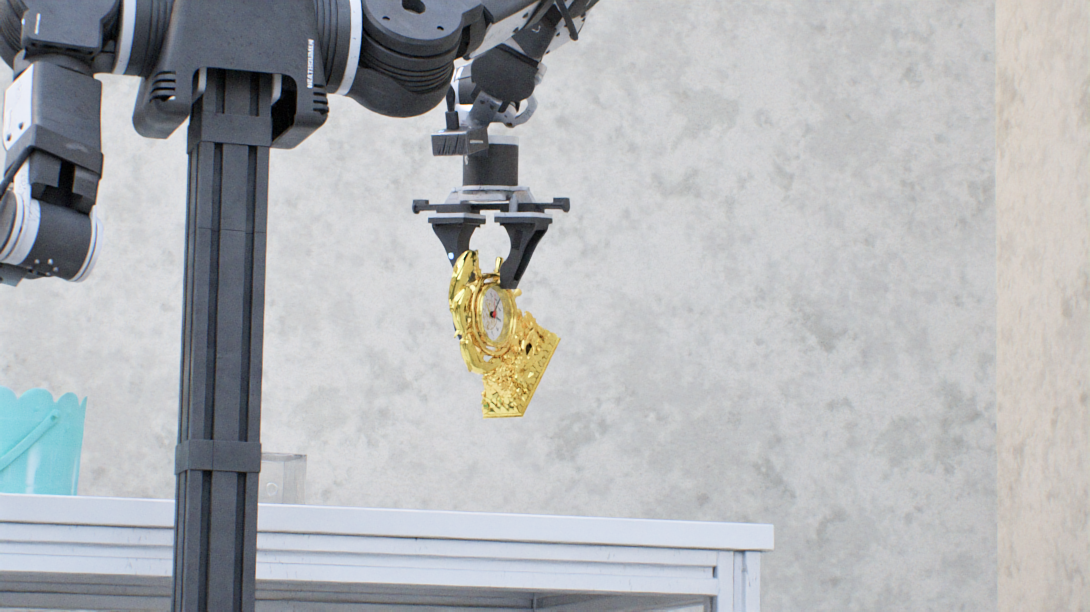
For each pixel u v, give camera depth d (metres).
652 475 3.869
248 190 2.529
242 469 2.483
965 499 3.980
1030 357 3.912
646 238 3.912
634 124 3.930
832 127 4.004
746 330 3.931
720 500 3.889
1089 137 3.775
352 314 3.793
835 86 4.014
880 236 4.001
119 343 3.710
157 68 2.495
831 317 3.966
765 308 3.943
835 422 3.946
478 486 3.805
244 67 2.502
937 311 4.007
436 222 2.933
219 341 2.494
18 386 3.669
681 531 2.909
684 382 3.898
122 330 3.713
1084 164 3.785
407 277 3.819
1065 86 3.854
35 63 2.446
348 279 3.798
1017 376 3.948
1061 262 3.835
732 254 3.941
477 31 2.634
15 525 2.749
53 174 2.404
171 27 2.493
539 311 3.860
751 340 3.931
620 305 3.890
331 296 3.789
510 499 3.814
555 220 3.883
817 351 3.954
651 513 3.861
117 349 3.708
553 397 3.848
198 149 2.530
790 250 3.964
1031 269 3.924
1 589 3.442
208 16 2.498
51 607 3.445
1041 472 3.858
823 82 4.010
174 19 2.493
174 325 3.731
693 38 3.969
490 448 3.817
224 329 2.497
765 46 3.995
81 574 2.766
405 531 2.836
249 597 2.472
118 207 3.733
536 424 3.837
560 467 3.838
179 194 3.756
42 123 2.415
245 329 2.512
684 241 3.926
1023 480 3.911
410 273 3.821
